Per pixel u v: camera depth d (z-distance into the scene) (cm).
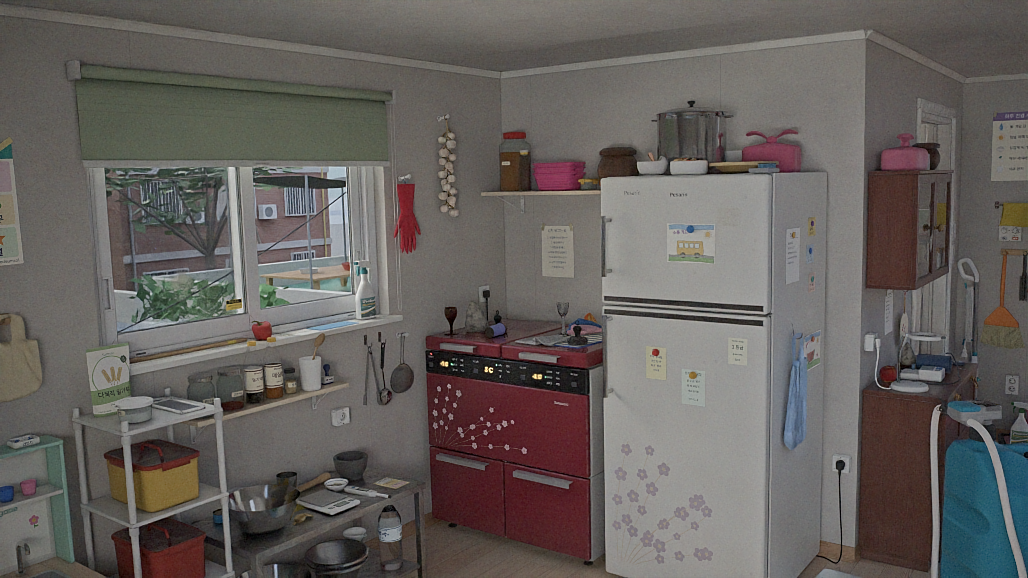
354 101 380.9
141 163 300.3
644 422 350.2
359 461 367.7
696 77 399.9
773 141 361.5
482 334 419.7
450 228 439.3
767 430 321.9
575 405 371.8
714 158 359.9
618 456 359.3
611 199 347.9
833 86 364.0
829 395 379.6
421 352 426.3
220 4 275.2
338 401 383.8
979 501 319.9
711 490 335.8
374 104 390.7
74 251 285.4
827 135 367.8
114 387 287.9
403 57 402.0
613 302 352.8
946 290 523.7
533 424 386.3
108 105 290.5
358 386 393.2
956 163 534.1
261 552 298.1
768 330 317.3
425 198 423.1
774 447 328.8
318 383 355.0
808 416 360.8
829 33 359.9
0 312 267.3
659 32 351.2
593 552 379.2
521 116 460.5
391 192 404.1
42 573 269.1
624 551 362.7
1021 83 520.4
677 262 333.8
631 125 422.6
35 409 277.4
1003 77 524.5
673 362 339.5
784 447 338.2
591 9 300.7
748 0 290.7
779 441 333.0
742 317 320.7
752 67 383.8
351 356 388.8
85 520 289.1
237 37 329.8
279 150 348.9
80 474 287.1
